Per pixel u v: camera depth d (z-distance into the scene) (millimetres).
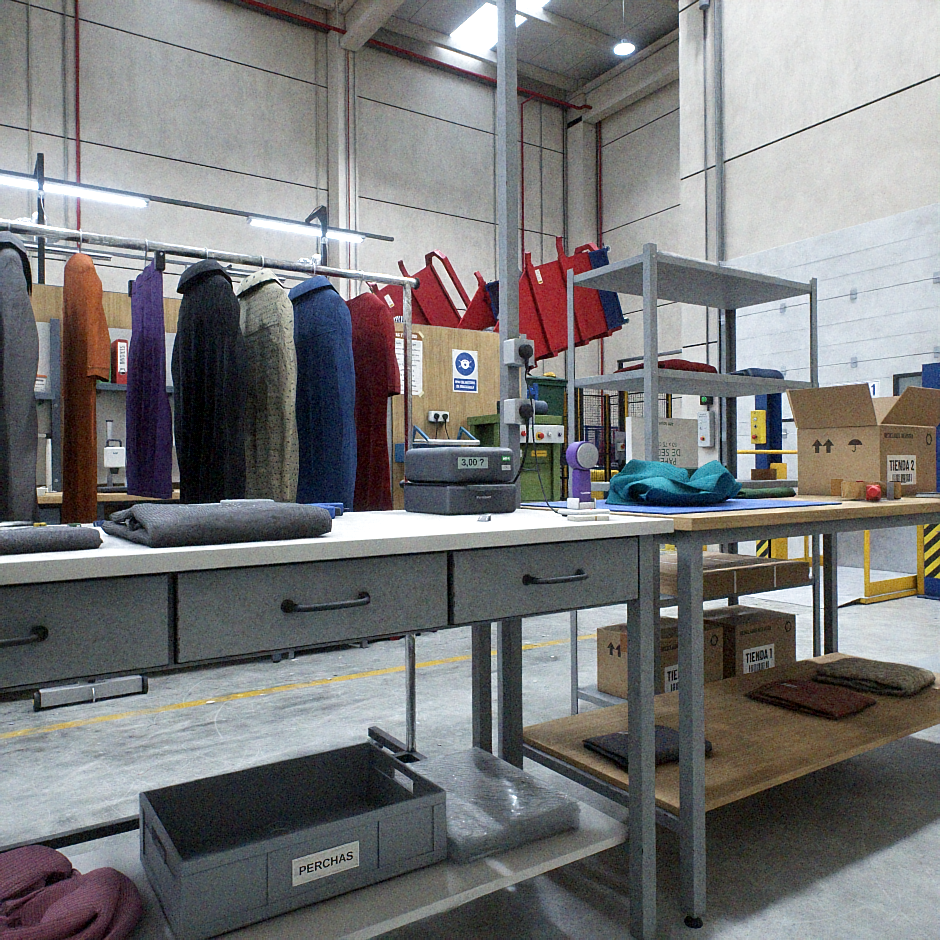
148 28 13360
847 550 7240
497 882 1458
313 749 2807
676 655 2919
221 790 1612
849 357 7439
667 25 15942
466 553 1373
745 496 2509
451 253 16708
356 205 14941
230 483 1853
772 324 8140
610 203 17872
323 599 1225
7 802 2382
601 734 2241
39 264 7766
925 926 1703
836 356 7549
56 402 4040
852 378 7415
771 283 3143
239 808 1632
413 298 13086
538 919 1742
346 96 14843
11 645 955
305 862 1365
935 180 6872
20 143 12297
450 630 4829
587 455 1721
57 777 2572
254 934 1294
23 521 1618
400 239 16028
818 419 2755
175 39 13604
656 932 1690
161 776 2573
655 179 16717
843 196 7585
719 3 8747
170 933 1298
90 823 2235
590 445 1725
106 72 12991
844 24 7566
